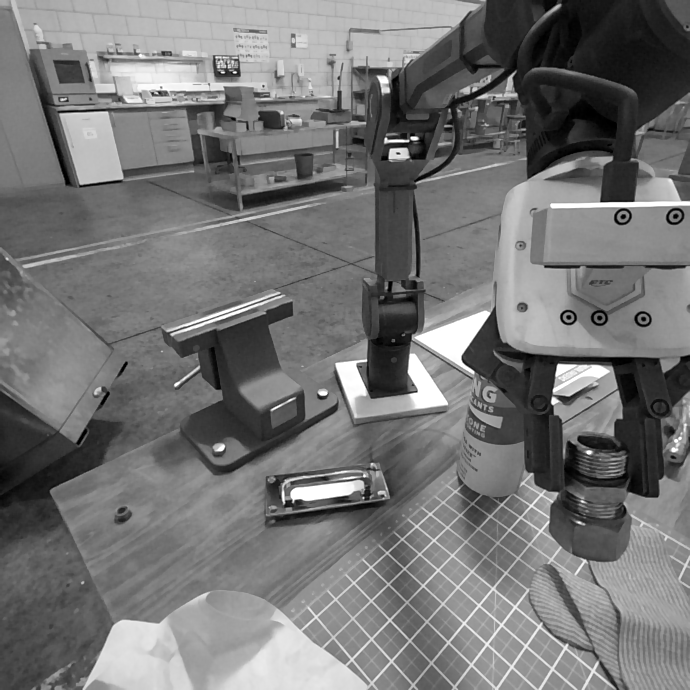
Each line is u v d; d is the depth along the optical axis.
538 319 0.240
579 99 0.244
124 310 2.967
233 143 4.637
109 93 6.252
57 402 1.549
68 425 1.538
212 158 7.566
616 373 0.267
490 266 3.689
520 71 0.244
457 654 0.420
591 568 0.491
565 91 0.256
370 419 0.693
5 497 1.684
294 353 2.544
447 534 0.527
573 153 0.263
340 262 3.733
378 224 0.632
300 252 3.924
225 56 7.003
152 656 0.387
